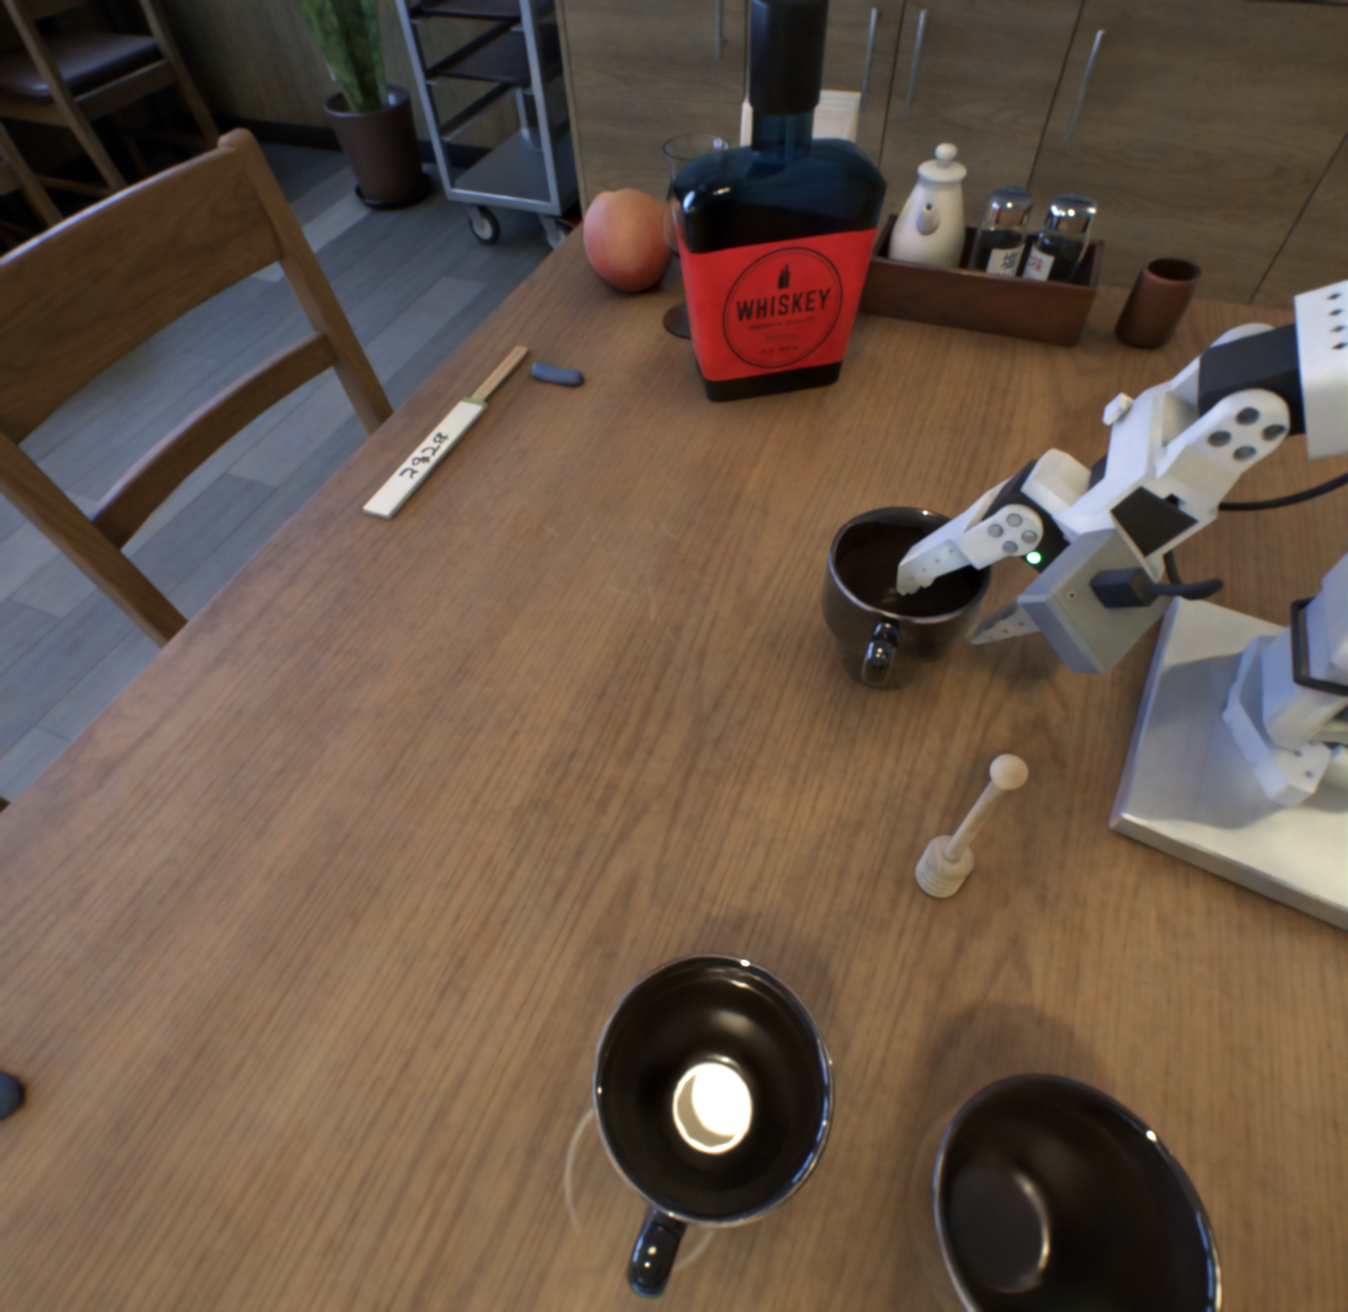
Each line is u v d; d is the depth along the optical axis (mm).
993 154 1596
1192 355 591
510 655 446
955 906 349
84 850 384
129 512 734
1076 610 250
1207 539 476
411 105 2333
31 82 1990
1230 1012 318
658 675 433
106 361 698
